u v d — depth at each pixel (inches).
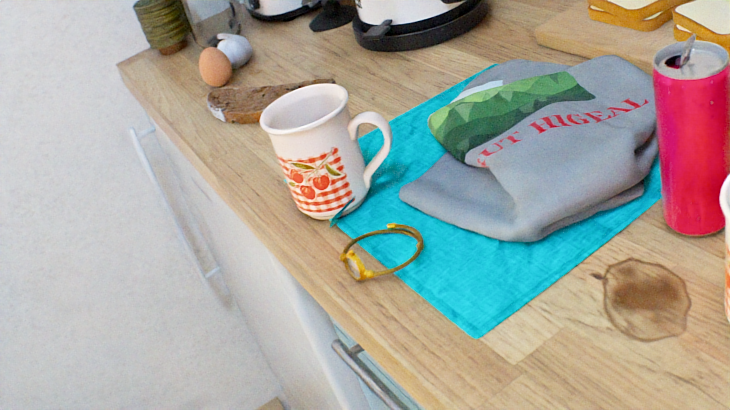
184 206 51.46
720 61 18.01
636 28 30.45
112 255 49.02
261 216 26.10
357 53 37.06
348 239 23.77
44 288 46.43
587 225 21.54
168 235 51.28
